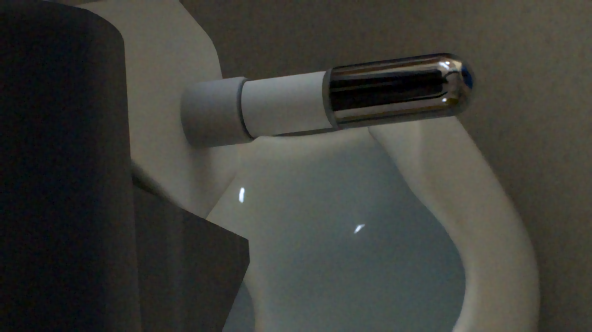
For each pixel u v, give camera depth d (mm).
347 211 246
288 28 293
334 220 246
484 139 246
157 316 69
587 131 228
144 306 66
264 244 244
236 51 307
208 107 98
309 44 287
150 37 96
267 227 243
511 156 241
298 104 97
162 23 98
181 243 77
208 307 84
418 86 94
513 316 209
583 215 227
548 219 233
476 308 205
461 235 207
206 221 85
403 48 265
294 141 236
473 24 251
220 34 313
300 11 291
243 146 238
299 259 247
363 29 275
